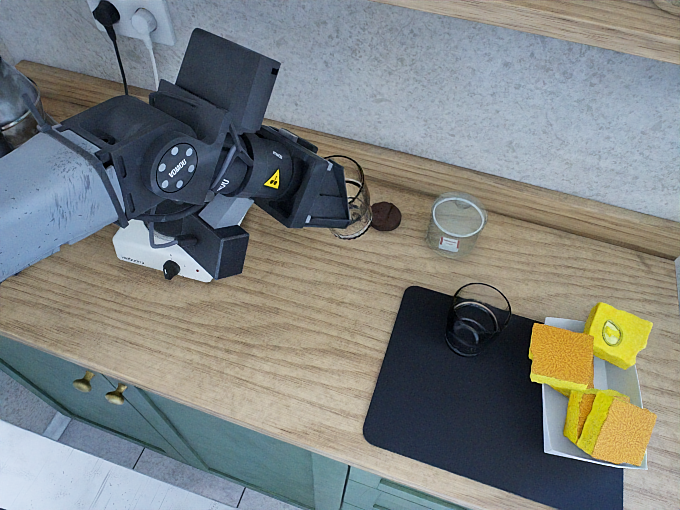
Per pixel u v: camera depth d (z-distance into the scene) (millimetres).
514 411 631
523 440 609
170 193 339
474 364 668
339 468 747
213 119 351
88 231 309
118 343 675
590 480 583
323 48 729
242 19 734
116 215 318
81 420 1351
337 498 964
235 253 454
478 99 711
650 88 616
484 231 812
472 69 677
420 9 448
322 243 788
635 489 582
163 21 772
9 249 266
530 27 428
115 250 735
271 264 761
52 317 696
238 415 622
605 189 759
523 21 426
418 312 713
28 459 580
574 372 569
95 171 288
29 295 716
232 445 925
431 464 590
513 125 725
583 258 785
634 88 623
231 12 731
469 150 787
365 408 632
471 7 432
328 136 850
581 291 748
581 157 729
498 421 623
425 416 624
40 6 843
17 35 918
